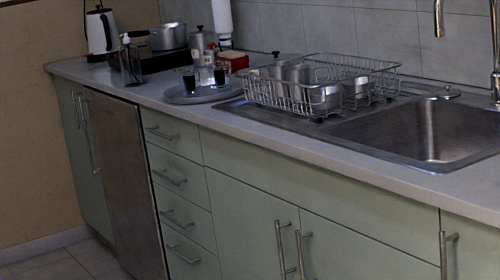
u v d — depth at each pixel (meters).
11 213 3.592
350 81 2.141
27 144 3.576
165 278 2.874
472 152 1.935
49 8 3.514
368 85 1.995
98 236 3.814
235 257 2.292
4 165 3.536
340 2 2.521
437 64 2.198
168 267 2.832
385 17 2.345
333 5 2.559
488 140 1.878
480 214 1.297
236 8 3.127
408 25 2.263
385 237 1.609
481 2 1.986
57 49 3.570
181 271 2.723
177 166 2.502
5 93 3.480
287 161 1.884
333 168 1.661
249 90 2.408
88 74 3.104
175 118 2.416
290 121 2.006
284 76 2.179
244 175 2.103
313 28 2.694
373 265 1.674
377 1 2.357
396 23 2.308
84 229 3.790
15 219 3.607
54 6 3.525
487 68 2.030
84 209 3.666
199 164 2.356
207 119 2.144
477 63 2.058
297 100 1.989
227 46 3.276
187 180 2.459
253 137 1.939
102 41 3.365
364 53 2.482
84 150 3.403
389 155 1.615
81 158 3.480
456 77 2.144
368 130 1.964
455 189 1.385
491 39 1.990
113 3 3.668
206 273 2.523
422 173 1.490
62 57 3.589
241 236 2.218
